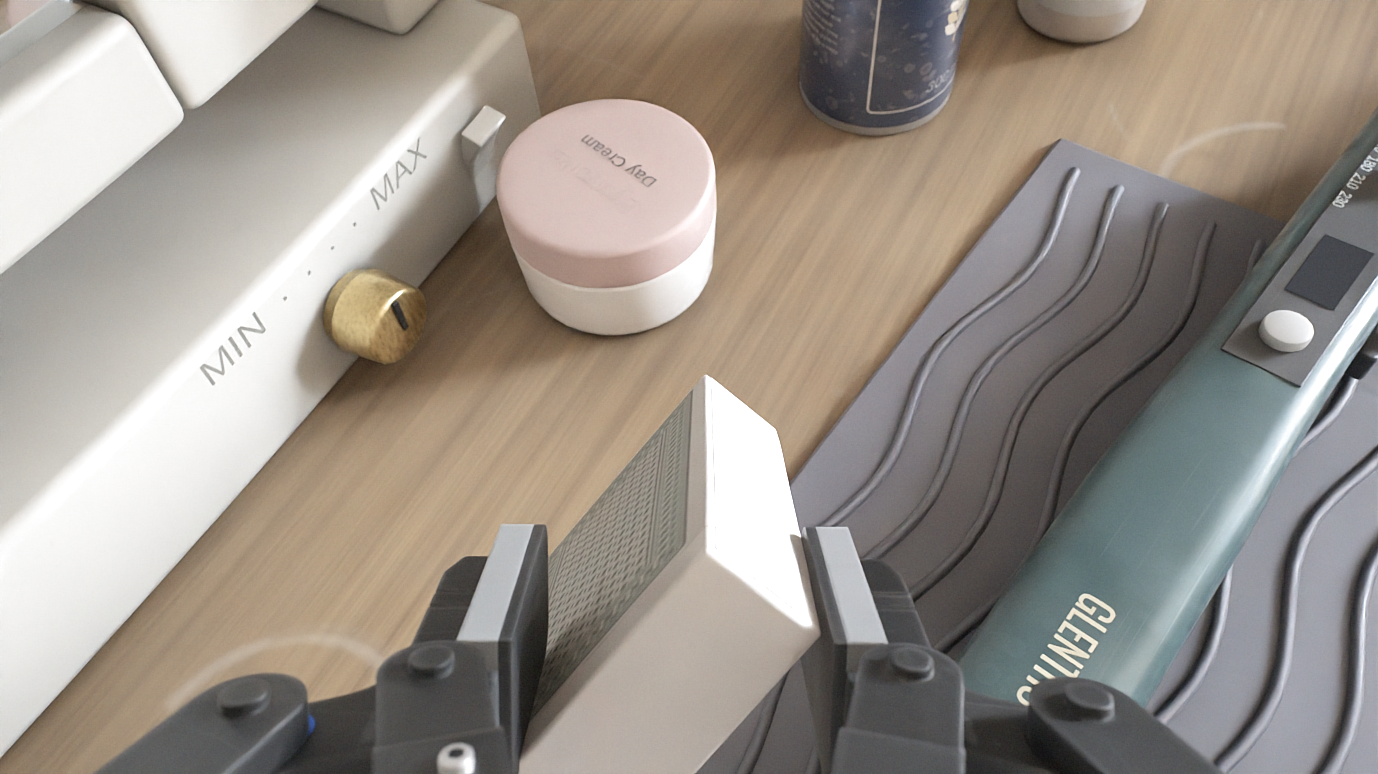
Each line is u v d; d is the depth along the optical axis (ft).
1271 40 1.289
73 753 0.886
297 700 0.412
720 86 1.295
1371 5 1.311
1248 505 0.818
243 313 0.920
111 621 0.919
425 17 1.120
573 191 1.019
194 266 0.942
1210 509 0.811
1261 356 0.884
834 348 1.072
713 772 0.840
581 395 1.052
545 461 1.012
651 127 1.064
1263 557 0.923
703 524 0.497
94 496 0.853
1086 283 1.089
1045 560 0.795
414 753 0.356
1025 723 0.435
